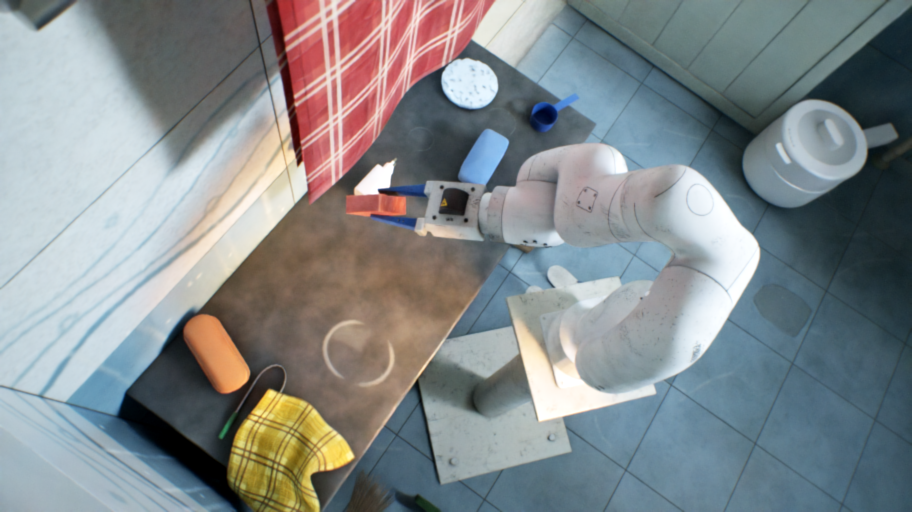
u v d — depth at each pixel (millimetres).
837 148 2007
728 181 2213
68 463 596
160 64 598
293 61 459
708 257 646
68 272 674
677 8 2079
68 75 511
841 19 1790
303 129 547
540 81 2228
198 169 774
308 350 1058
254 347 1046
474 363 1855
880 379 2056
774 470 1904
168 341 1024
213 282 1035
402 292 1115
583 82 2255
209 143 760
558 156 779
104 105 567
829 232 2209
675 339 621
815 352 2051
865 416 2006
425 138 1221
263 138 874
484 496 1753
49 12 256
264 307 1069
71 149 565
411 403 1803
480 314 1921
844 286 2147
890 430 2005
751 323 2050
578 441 1841
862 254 2200
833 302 2121
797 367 2025
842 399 2013
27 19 252
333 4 447
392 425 1776
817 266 2157
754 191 2190
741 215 2176
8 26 440
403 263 1132
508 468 1786
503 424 1811
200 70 657
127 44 546
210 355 989
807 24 1858
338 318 1083
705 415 1926
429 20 662
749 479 1883
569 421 1856
